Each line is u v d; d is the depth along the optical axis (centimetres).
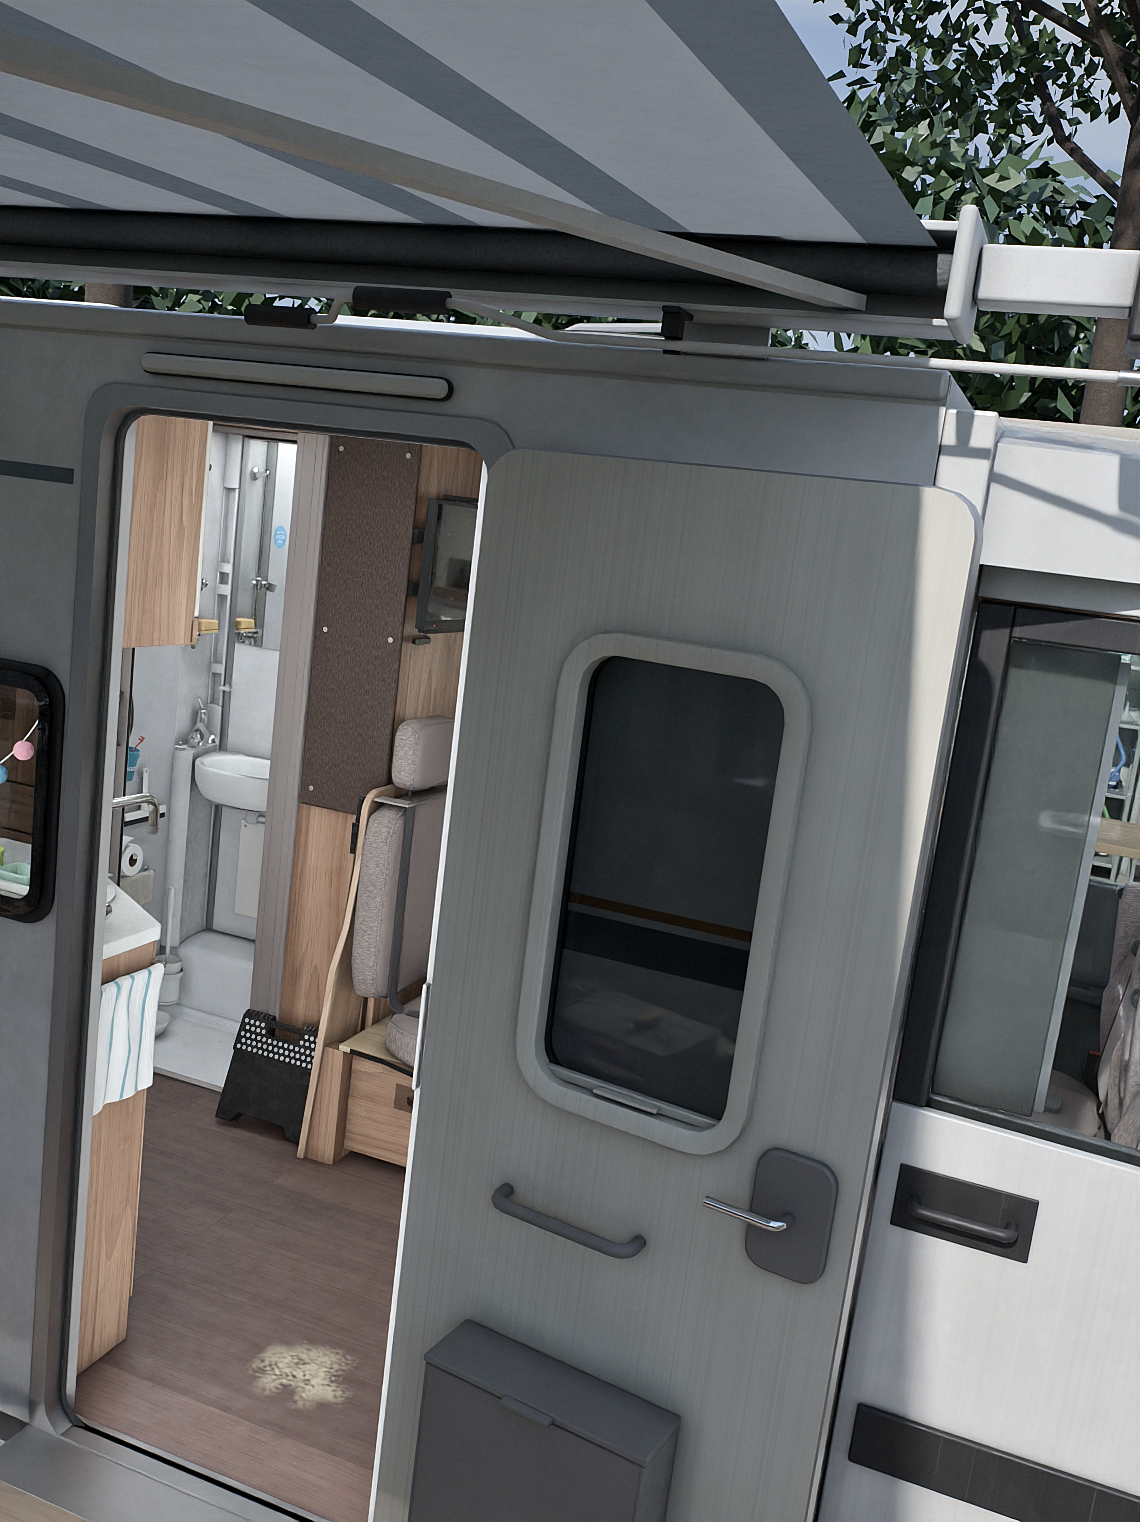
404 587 352.0
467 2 90.2
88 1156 247.6
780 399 178.9
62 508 223.5
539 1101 194.6
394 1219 340.0
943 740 162.1
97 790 232.2
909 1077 199.8
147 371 212.9
